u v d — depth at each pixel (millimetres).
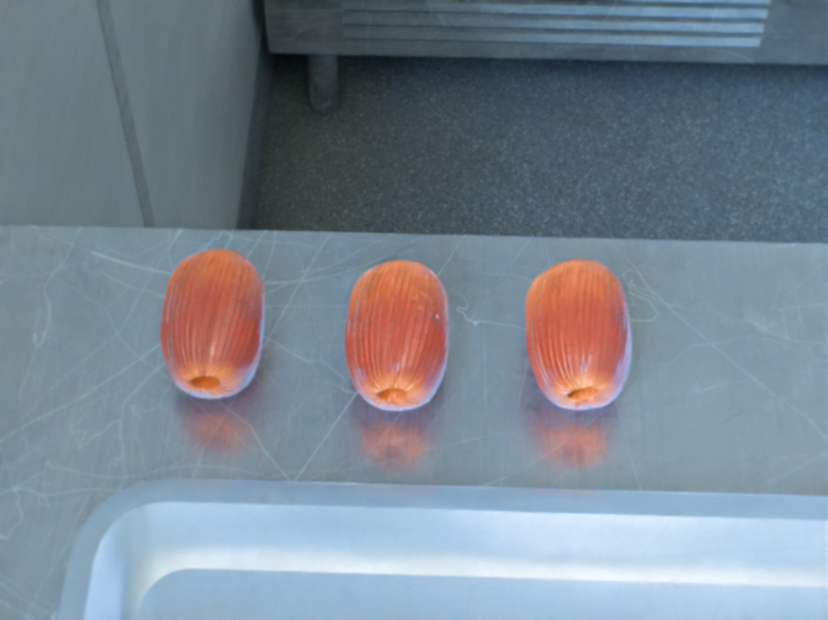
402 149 1729
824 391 418
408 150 1728
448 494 379
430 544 381
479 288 441
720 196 1682
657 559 381
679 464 403
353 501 378
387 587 379
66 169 825
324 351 427
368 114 1765
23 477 401
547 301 404
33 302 439
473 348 428
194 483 381
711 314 435
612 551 381
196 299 402
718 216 1664
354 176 1703
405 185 1694
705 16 1586
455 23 1607
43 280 444
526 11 1590
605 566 381
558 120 1758
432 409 415
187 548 383
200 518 380
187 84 1213
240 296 406
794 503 377
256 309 409
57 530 391
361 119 1760
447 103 1776
